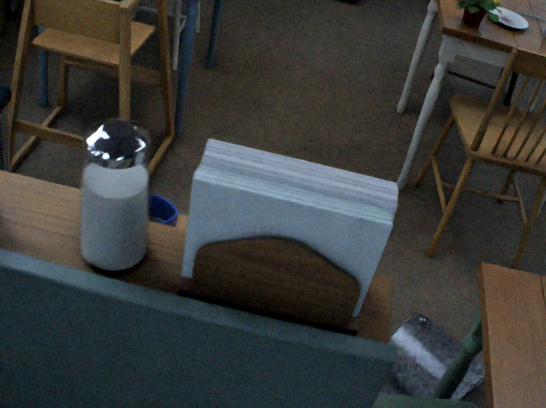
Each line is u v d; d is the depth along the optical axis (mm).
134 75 2546
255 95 3133
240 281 579
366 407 609
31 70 2970
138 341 592
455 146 3138
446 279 2457
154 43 3333
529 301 1349
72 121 2740
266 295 585
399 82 3492
